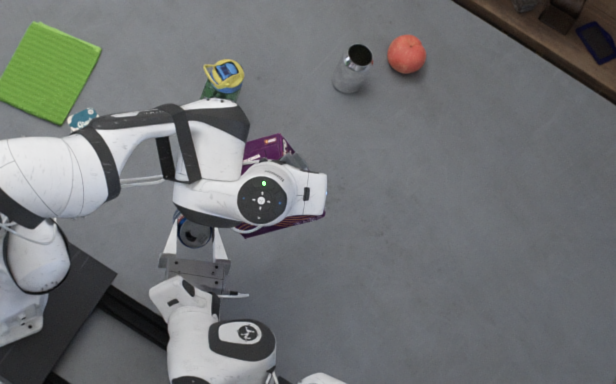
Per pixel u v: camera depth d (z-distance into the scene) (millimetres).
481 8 3072
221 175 1873
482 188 2748
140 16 2722
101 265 2409
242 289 2511
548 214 2762
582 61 3073
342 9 2859
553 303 2670
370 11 2876
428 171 2733
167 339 2386
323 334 2513
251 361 2078
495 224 2718
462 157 2769
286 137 2682
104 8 2708
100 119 1777
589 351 2642
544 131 2854
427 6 2923
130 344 2405
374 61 2820
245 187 1834
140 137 1790
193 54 2713
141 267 2478
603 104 2931
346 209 2644
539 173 2802
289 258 2565
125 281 2457
